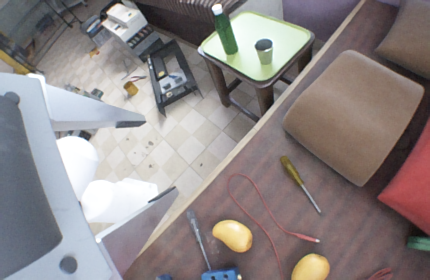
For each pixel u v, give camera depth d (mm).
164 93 1510
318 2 1034
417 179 354
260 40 726
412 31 497
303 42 760
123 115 157
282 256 467
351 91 526
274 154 602
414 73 553
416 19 504
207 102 1438
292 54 748
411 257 354
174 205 1163
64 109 106
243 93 1377
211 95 1456
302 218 495
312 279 376
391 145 417
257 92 815
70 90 1755
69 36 3254
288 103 664
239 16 964
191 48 1786
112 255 91
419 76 543
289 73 1334
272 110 670
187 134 1367
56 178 64
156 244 581
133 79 1854
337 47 703
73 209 65
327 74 567
